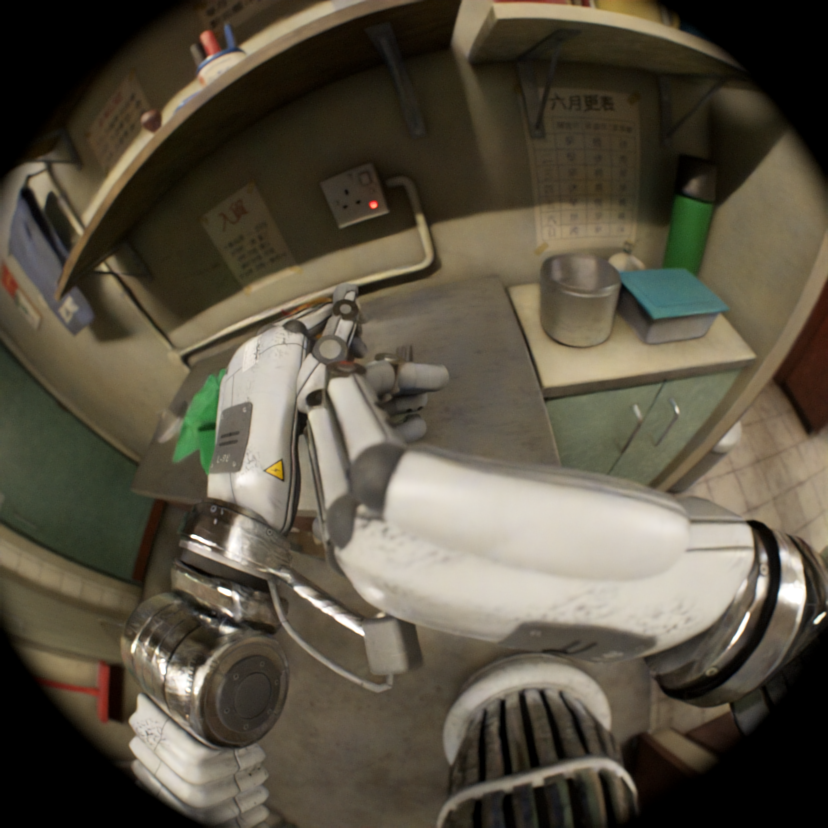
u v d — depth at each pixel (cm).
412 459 5.6
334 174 35.2
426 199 38.8
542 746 20.7
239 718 5.4
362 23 9.5
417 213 39.2
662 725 29.5
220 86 11.5
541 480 5.2
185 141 17.8
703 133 17.3
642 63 11.2
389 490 5.5
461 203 39.0
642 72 14.0
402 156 33.1
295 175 34.6
